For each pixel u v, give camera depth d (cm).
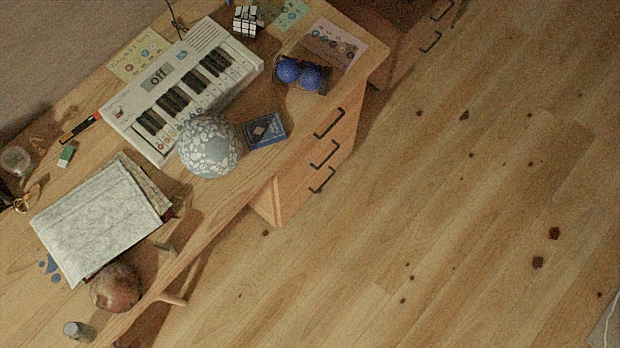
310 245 194.6
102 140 129.2
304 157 156.9
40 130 129.8
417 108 215.3
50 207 121.8
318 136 145.5
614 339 184.1
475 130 212.2
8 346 112.1
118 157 126.5
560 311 187.7
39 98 127.7
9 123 125.3
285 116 132.3
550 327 185.7
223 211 123.3
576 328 185.7
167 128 125.8
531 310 187.6
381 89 210.0
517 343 183.6
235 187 125.4
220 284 189.1
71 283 116.1
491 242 196.1
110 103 127.1
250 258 192.6
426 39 205.3
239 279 189.9
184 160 117.7
